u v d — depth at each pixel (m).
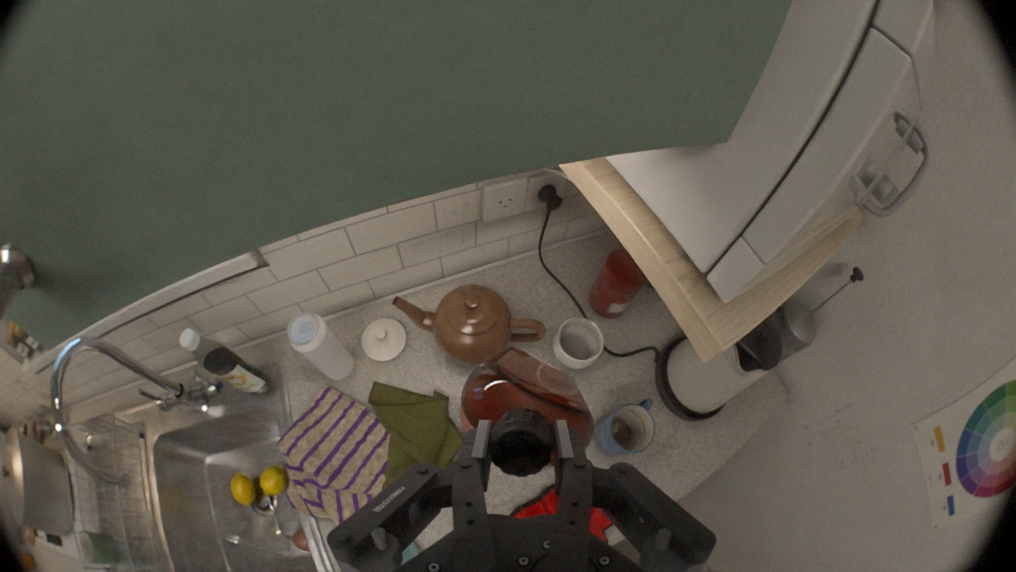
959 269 0.159
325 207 0.089
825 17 0.071
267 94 0.056
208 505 0.493
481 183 0.533
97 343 0.241
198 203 0.065
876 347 0.352
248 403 0.512
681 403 0.546
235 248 0.083
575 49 0.079
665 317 0.686
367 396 0.555
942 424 0.170
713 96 0.113
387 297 0.668
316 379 0.561
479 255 0.694
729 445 0.523
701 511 0.963
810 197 0.122
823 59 0.084
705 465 0.504
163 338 0.444
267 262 0.459
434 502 0.123
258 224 0.081
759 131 0.140
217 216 0.072
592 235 0.805
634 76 0.093
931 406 0.208
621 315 0.683
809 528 0.479
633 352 0.629
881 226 0.315
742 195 0.166
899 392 0.292
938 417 0.184
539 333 0.574
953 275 0.173
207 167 0.060
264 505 0.539
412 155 0.088
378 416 0.525
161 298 0.362
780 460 0.611
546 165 0.114
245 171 0.067
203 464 0.552
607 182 0.289
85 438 0.336
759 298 0.227
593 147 0.115
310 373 0.566
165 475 0.407
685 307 0.228
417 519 0.117
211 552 0.406
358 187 0.089
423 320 0.579
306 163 0.075
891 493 0.257
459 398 0.568
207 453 0.568
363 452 0.483
